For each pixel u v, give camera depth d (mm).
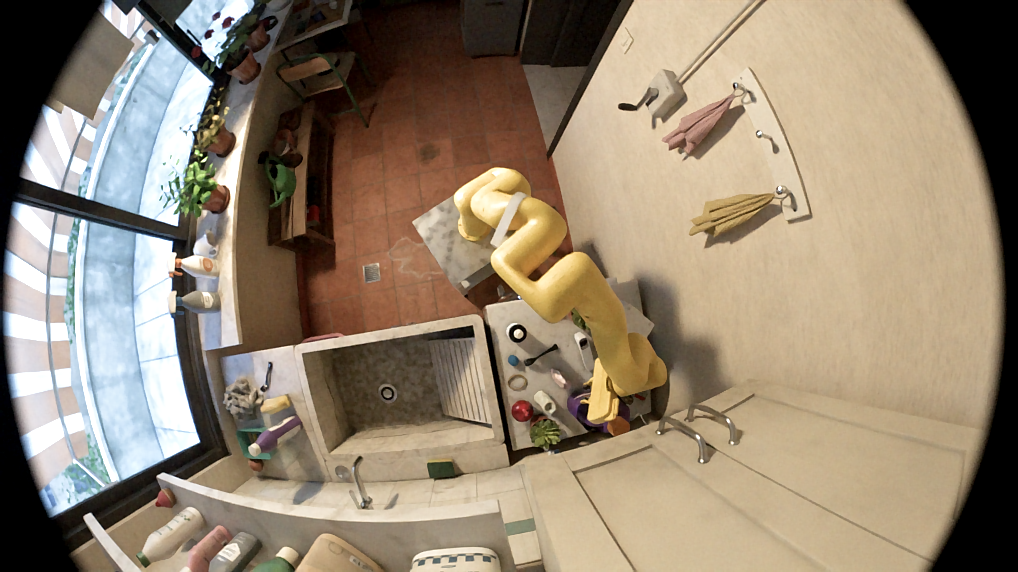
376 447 949
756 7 209
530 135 1882
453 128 1830
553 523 297
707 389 753
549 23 1423
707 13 342
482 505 434
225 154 755
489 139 1854
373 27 1762
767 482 218
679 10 414
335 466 888
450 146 1825
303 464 873
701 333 770
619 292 1033
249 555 297
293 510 387
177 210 527
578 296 507
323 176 1620
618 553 219
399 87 1791
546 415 1000
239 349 994
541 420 913
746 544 156
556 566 240
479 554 381
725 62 389
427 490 839
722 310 666
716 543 181
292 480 855
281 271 1456
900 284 144
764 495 201
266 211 1302
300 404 881
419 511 425
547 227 540
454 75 1835
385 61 1778
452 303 1815
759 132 353
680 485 305
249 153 1076
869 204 186
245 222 1106
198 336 751
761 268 504
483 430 1024
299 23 989
